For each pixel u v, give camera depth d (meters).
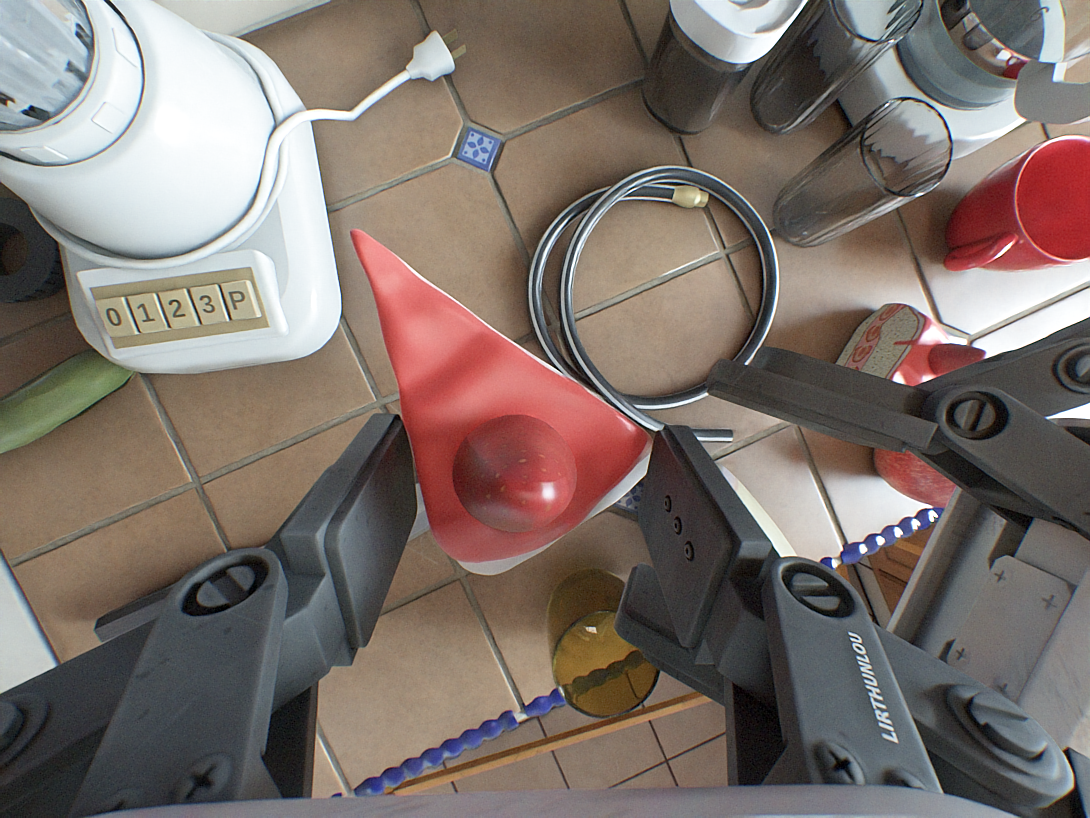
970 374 0.080
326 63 0.327
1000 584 0.086
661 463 0.091
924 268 0.364
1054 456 0.070
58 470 0.322
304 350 0.297
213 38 0.259
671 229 0.349
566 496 0.060
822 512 0.364
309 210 0.280
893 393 0.082
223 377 0.328
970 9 0.267
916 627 0.107
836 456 0.363
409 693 0.344
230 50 0.261
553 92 0.339
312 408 0.333
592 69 0.341
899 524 0.368
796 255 0.357
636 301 0.348
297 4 0.318
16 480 0.320
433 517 0.086
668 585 0.084
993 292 0.369
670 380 0.352
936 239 0.364
